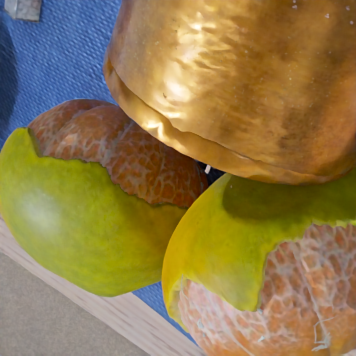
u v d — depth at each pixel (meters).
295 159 0.218
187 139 0.217
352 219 0.226
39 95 0.369
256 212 0.231
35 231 0.281
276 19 0.197
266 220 0.227
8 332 1.789
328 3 0.194
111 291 0.293
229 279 0.227
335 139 0.220
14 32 0.369
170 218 0.278
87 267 0.282
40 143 0.284
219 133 0.214
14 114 0.383
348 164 0.233
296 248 0.226
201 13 0.203
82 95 0.353
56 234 0.277
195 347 0.350
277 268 0.225
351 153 0.230
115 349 1.585
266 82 0.205
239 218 0.231
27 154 0.280
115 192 0.270
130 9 0.223
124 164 0.275
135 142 0.280
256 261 0.224
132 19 0.222
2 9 0.370
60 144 0.279
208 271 0.231
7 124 0.388
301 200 0.229
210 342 0.242
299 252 0.225
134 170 0.275
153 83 0.217
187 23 0.206
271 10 0.196
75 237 0.275
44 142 0.284
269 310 0.226
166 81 0.215
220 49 0.204
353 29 0.199
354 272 0.226
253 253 0.225
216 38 0.203
